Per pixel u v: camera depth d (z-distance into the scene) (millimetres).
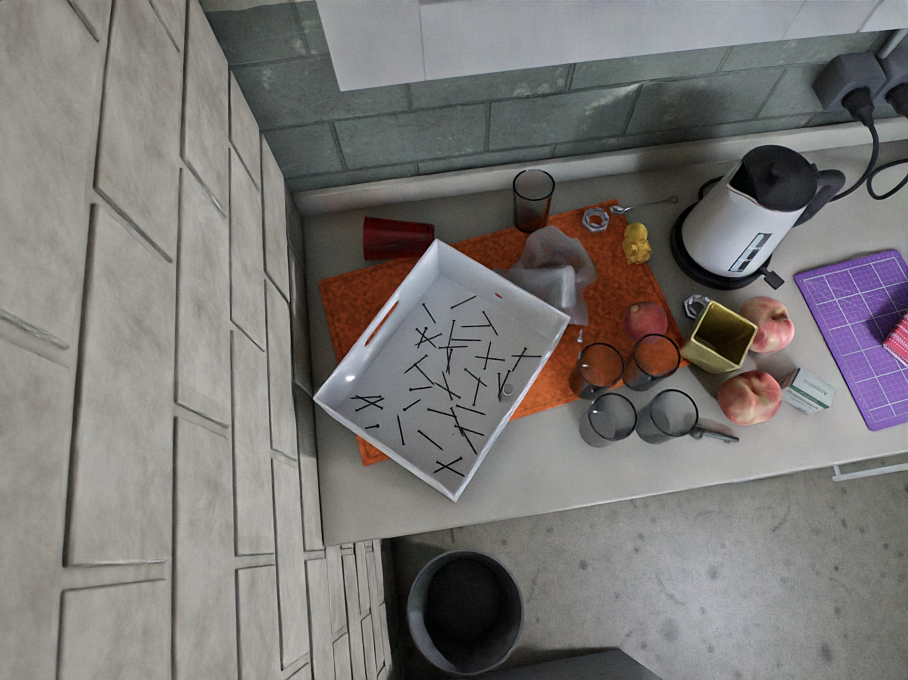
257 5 665
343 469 903
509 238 1039
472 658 1425
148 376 417
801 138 1062
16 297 293
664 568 1680
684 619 1632
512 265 1021
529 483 894
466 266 919
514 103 888
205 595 456
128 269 410
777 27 455
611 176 1089
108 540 339
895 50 889
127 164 432
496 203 1070
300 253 1016
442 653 1421
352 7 383
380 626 1283
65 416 317
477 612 1639
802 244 1036
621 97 911
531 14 411
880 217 1055
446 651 1455
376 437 913
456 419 918
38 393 298
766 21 448
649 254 999
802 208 820
